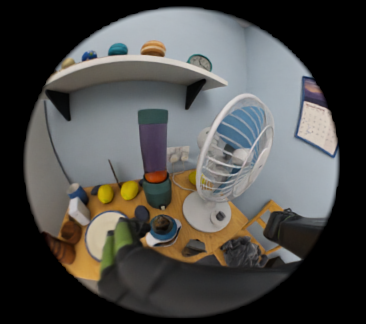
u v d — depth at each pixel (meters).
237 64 0.332
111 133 0.316
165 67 0.173
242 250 0.371
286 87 0.194
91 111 0.224
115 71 0.140
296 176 0.274
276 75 0.207
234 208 0.332
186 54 0.240
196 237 0.230
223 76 0.367
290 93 0.190
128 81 0.237
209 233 0.242
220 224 0.240
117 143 0.350
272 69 0.203
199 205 0.316
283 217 0.088
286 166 0.342
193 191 0.425
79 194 0.213
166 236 0.156
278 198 0.389
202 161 0.116
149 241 0.170
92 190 0.301
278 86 0.239
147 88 0.288
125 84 0.238
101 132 0.290
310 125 0.144
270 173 0.459
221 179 0.233
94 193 0.296
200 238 0.227
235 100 0.089
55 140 0.159
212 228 0.245
